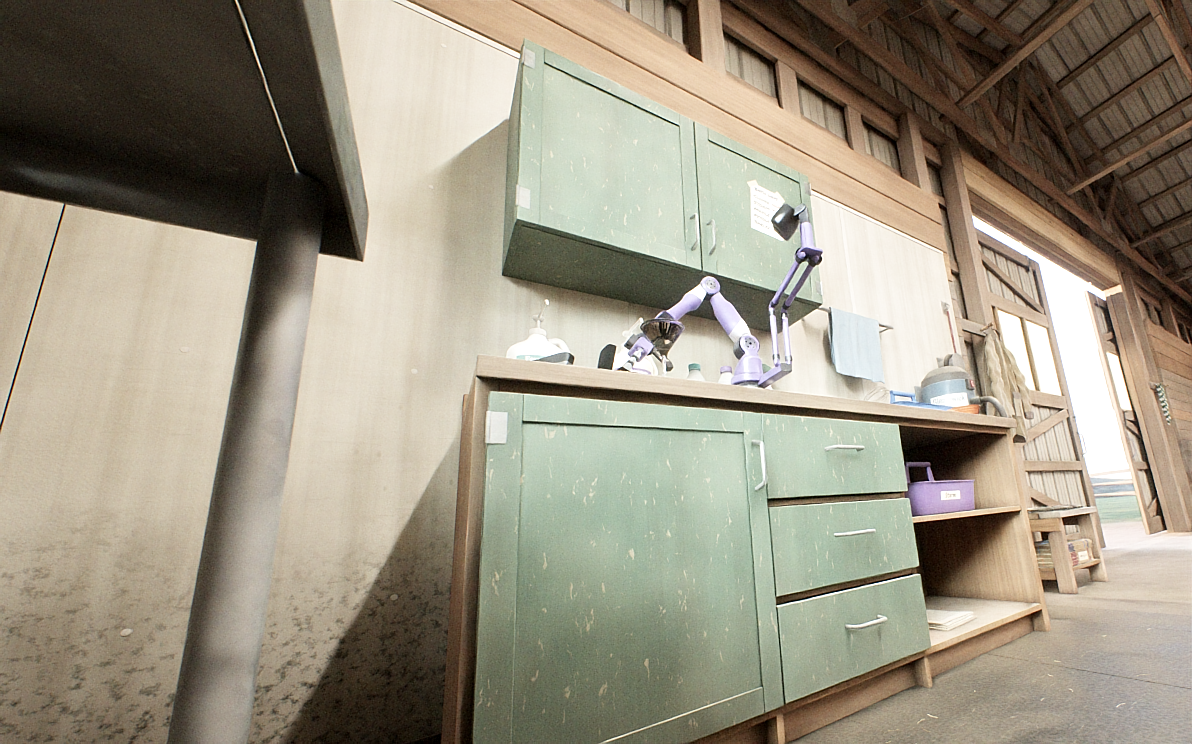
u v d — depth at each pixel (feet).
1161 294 24.953
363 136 4.420
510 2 5.697
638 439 3.332
